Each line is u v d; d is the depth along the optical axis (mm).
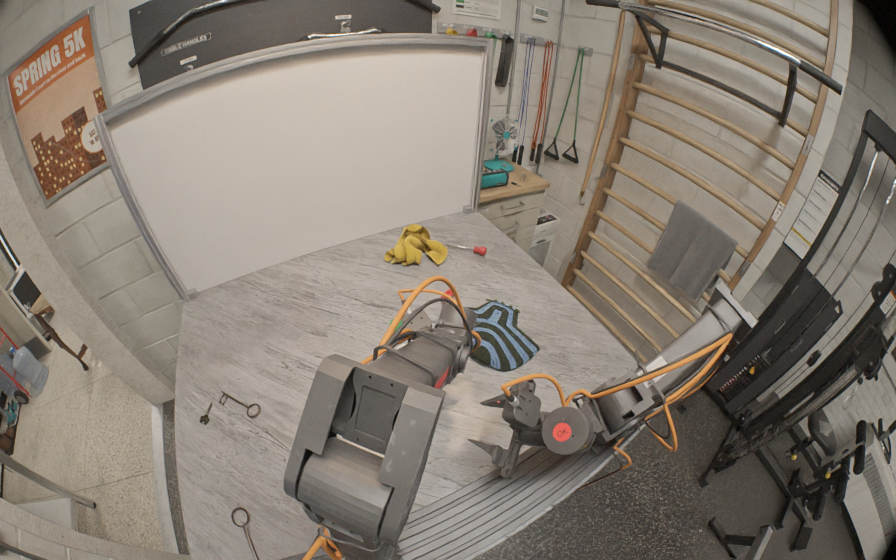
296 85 645
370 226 1076
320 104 713
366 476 170
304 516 462
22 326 1119
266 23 706
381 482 162
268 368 697
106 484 930
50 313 1815
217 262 860
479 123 969
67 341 1600
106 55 425
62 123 438
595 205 1498
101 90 492
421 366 239
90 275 848
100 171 672
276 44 782
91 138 568
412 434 169
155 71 592
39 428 941
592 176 1587
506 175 1348
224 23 625
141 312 1126
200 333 761
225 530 410
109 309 995
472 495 482
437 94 843
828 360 643
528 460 526
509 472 405
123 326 1093
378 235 1100
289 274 947
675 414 1420
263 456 540
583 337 779
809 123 398
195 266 822
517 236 1662
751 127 663
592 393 354
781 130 537
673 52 810
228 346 736
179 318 1283
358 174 919
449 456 566
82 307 815
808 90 331
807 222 672
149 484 1035
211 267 858
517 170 1553
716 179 922
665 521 990
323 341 764
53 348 1507
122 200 801
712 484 1058
